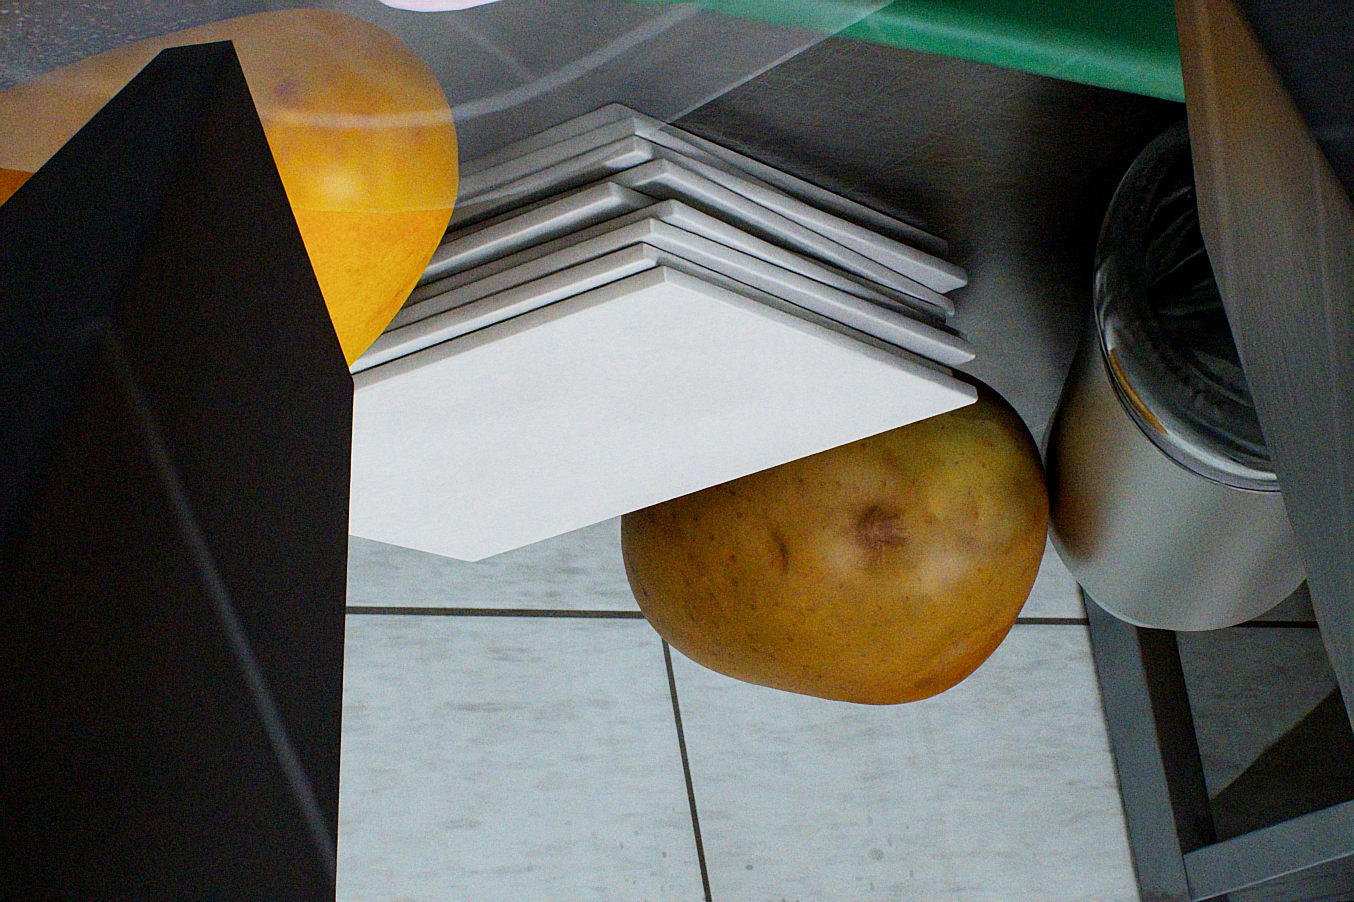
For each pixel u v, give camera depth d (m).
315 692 0.073
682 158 0.583
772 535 0.702
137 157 0.068
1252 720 1.770
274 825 0.070
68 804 0.059
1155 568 0.700
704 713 1.539
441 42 0.539
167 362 0.066
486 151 0.588
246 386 0.071
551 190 0.580
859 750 1.591
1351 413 0.062
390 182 0.479
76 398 0.061
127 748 0.062
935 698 1.632
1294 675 1.802
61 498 0.060
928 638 0.714
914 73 0.586
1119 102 0.616
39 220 0.067
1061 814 1.661
